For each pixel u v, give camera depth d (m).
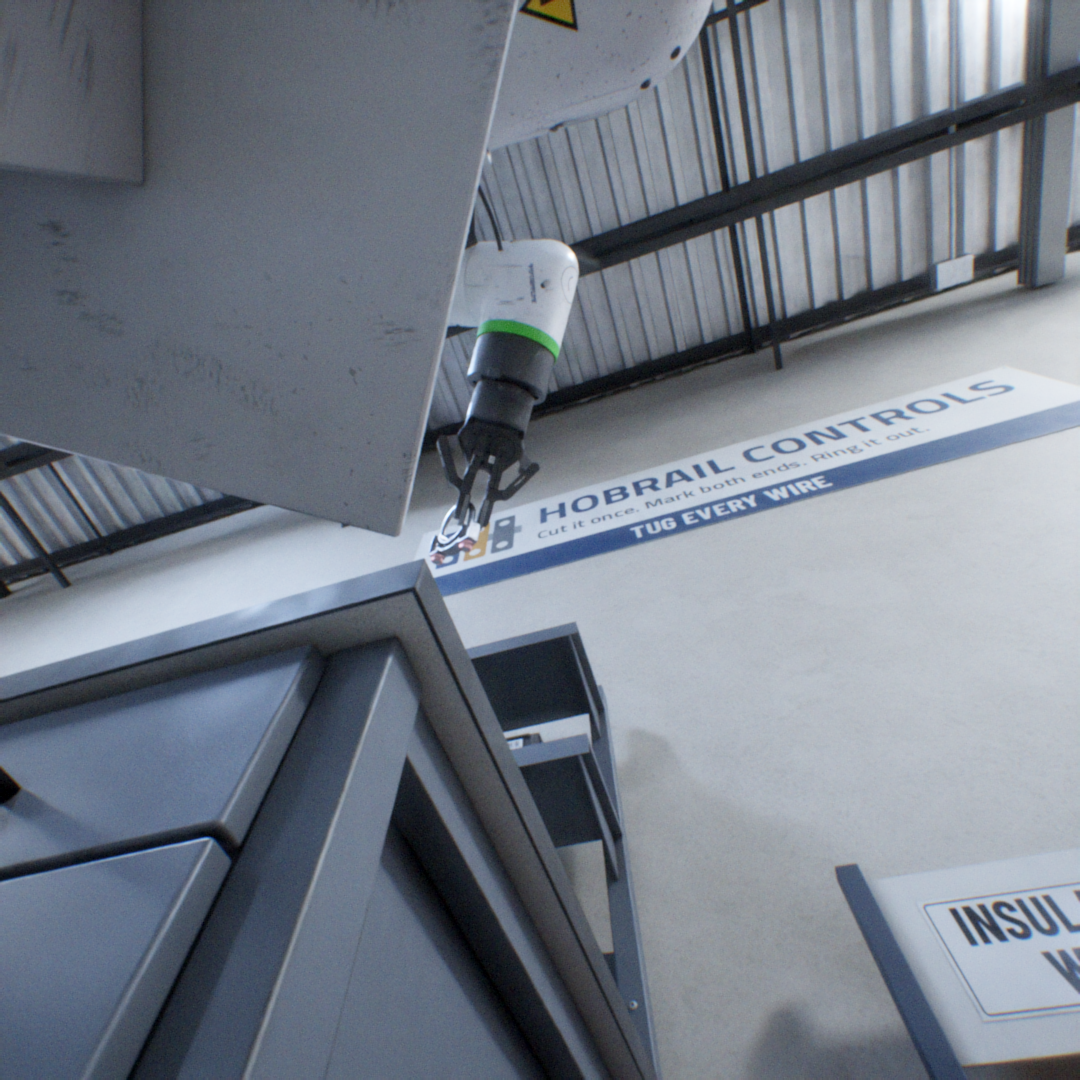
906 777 1.000
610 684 1.424
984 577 1.338
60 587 3.781
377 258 0.192
